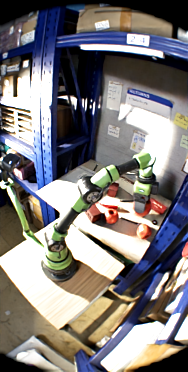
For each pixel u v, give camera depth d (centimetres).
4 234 163.4
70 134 116.4
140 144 104.4
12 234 165.2
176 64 54.5
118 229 80.2
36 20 48.5
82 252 88.8
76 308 64.2
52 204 88.9
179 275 60.8
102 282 76.0
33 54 60.5
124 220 84.8
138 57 64.2
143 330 46.0
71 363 65.8
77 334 96.3
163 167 101.6
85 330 99.8
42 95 72.4
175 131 84.7
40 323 100.1
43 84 68.2
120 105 98.7
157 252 74.8
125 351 39.1
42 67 63.7
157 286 78.3
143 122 95.1
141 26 32.8
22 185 138.6
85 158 132.8
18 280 71.1
